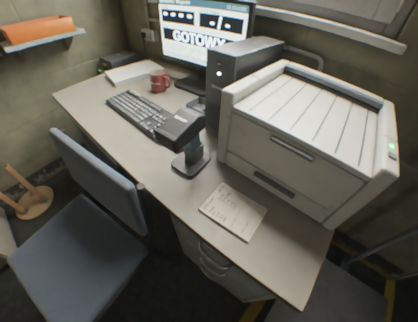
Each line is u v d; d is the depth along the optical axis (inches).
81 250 23.08
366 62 21.41
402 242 31.80
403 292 35.71
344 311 31.63
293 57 27.50
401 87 20.20
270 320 30.90
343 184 13.26
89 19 40.35
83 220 26.10
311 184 15.41
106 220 26.54
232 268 21.53
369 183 11.85
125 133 25.68
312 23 21.46
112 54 47.27
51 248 22.65
